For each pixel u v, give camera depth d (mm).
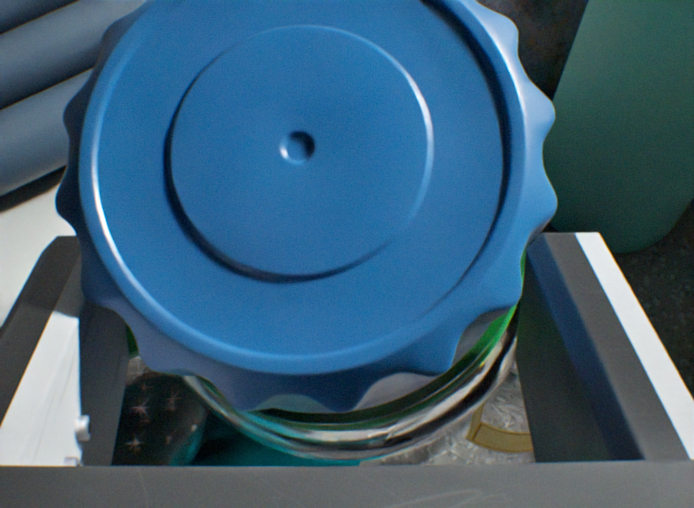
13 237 445
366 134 115
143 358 114
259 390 111
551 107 116
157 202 115
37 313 116
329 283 112
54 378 104
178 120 117
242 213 114
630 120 414
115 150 117
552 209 114
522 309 139
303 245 112
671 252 512
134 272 114
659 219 480
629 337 111
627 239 494
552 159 482
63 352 108
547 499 72
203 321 112
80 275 124
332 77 116
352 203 113
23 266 440
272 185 114
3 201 452
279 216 113
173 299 113
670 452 93
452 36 117
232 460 464
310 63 117
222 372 111
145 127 117
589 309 117
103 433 128
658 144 420
